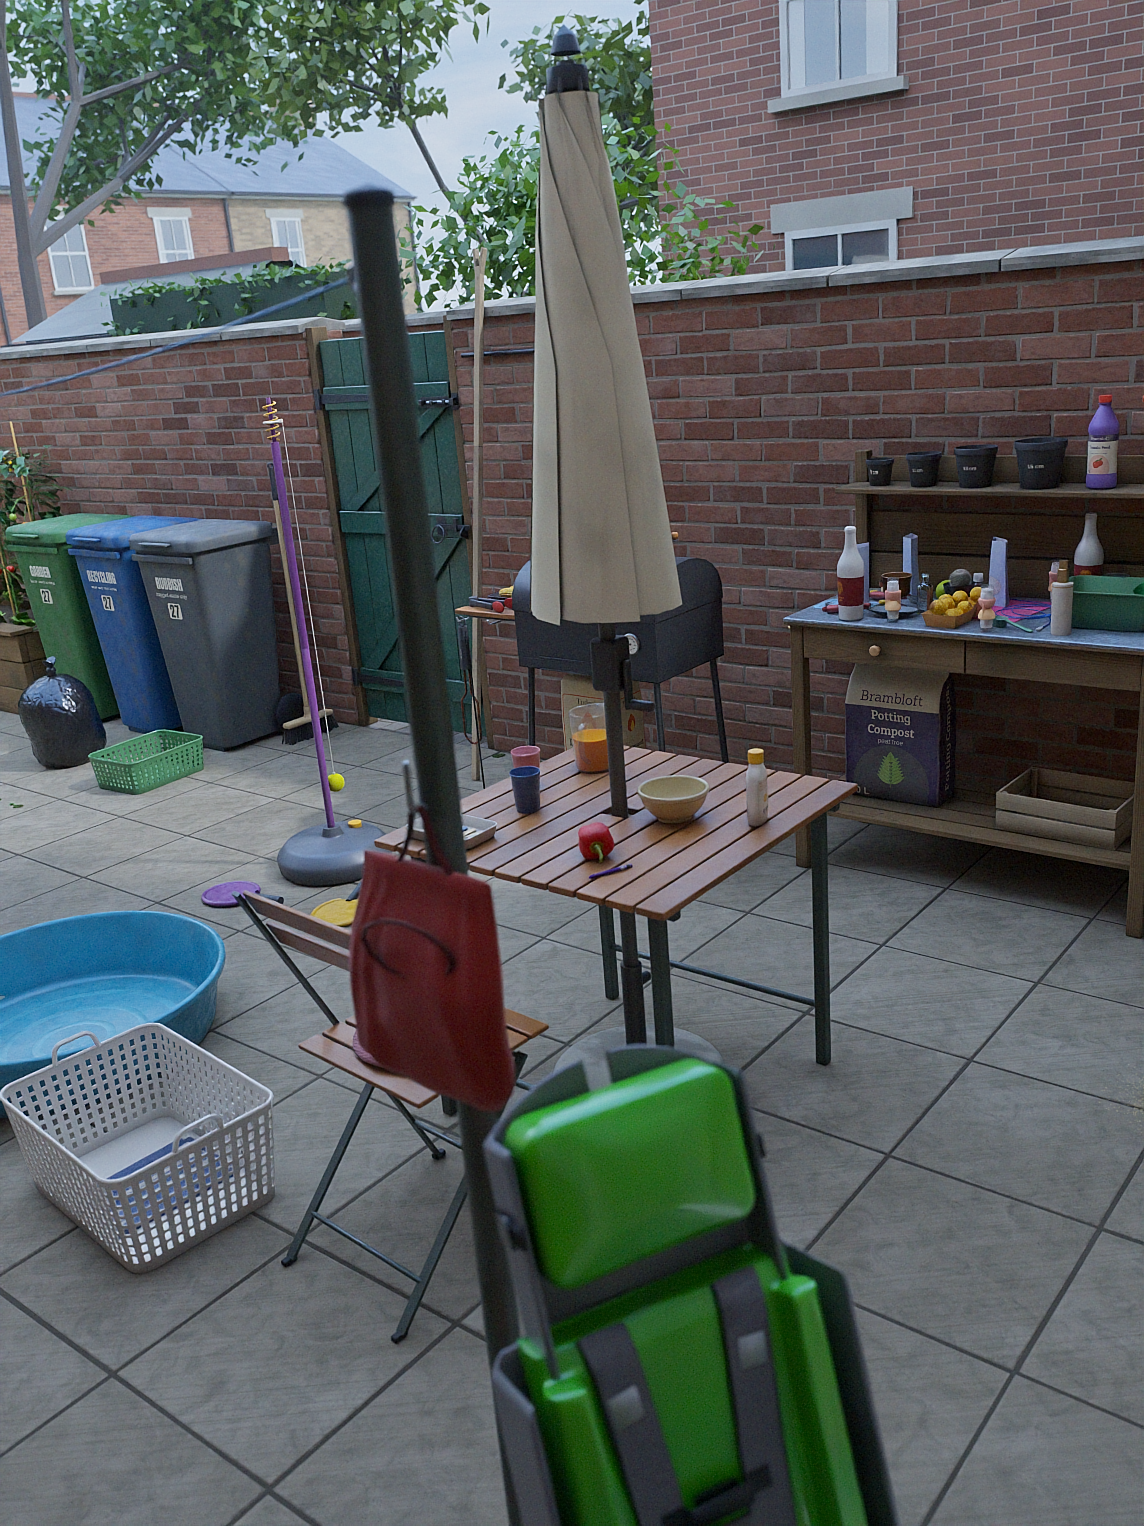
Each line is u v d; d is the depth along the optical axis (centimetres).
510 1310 170.2
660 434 487.6
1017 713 434.4
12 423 758.4
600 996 370.6
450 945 145.9
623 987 315.2
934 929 393.5
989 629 382.2
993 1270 255.4
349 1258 273.4
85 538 625.3
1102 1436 216.9
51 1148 281.7
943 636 384.9
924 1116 305.1
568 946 401.9
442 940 146.3
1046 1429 219.0
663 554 274.7
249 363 617.1
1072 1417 220.9
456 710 604.2
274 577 652.7
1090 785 409.9
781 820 288.9
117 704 668.5
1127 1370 229.6
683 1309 131.3
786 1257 142.1
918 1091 314.3
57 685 609.9
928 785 425.1
